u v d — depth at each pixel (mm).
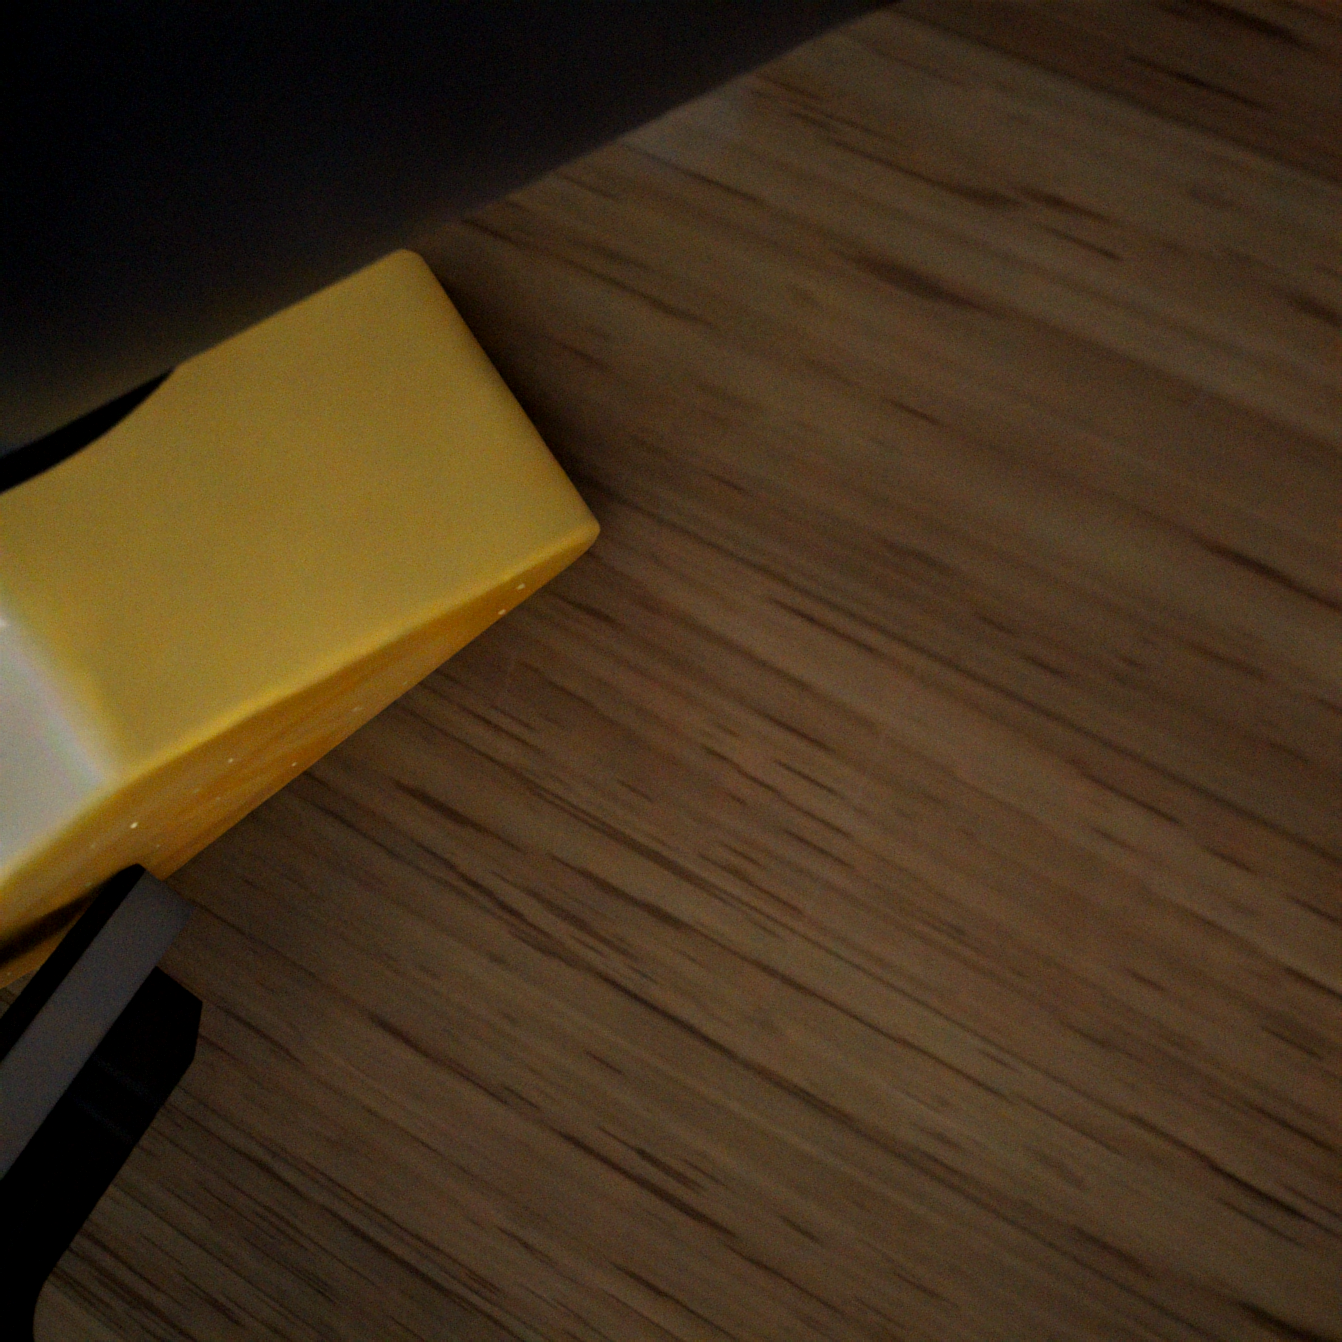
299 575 150
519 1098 208
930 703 168
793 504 169
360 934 212
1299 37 137
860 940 180
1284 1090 163
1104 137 146
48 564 139
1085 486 155
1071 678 161
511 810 196
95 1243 256
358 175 76
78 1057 175
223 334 95
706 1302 203
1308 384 144
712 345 168
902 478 163
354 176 76
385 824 205
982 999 175
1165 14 141
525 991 202
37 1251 168
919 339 159
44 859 146
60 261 78
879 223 157
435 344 167
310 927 216
